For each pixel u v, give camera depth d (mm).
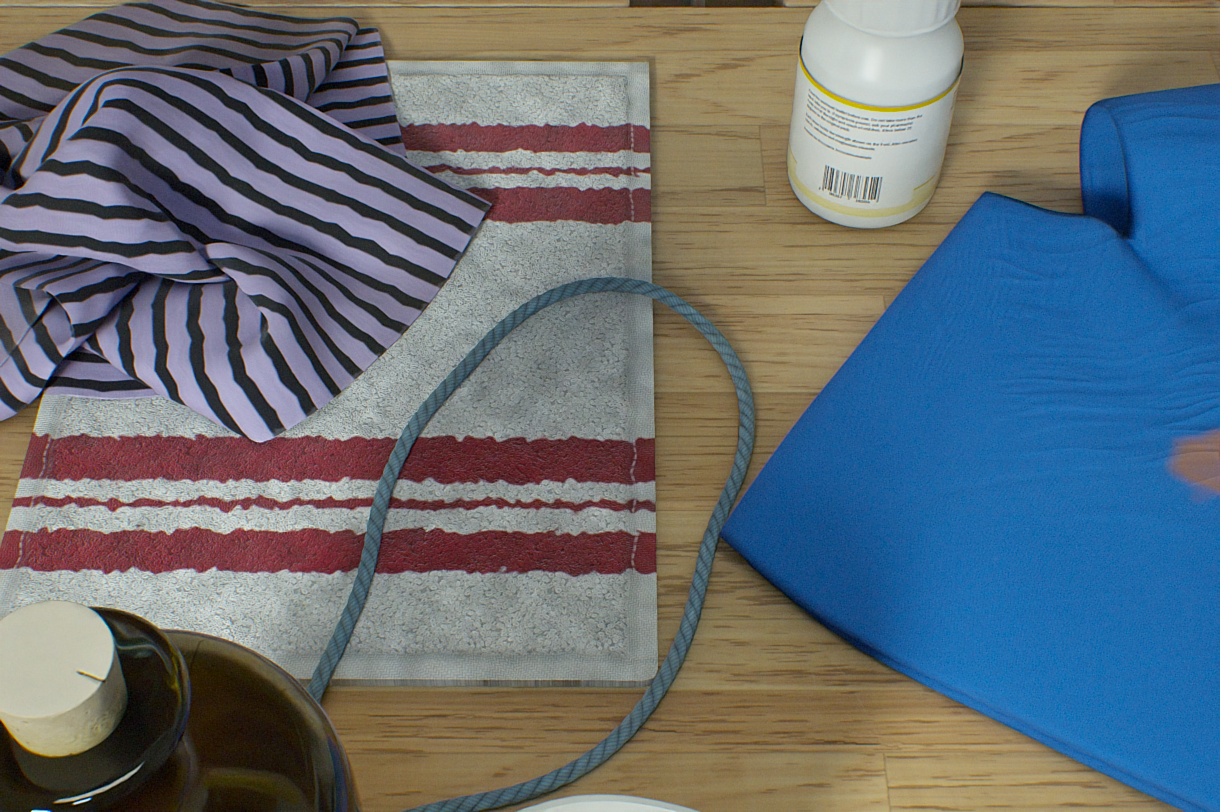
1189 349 526
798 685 472
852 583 482
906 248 579
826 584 483
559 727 464
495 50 644
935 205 592
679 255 576
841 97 542
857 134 549
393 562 493
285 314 522
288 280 536
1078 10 660
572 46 645
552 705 468
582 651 474
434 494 508
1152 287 538
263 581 488
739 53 643
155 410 528
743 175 601
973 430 516
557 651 474
